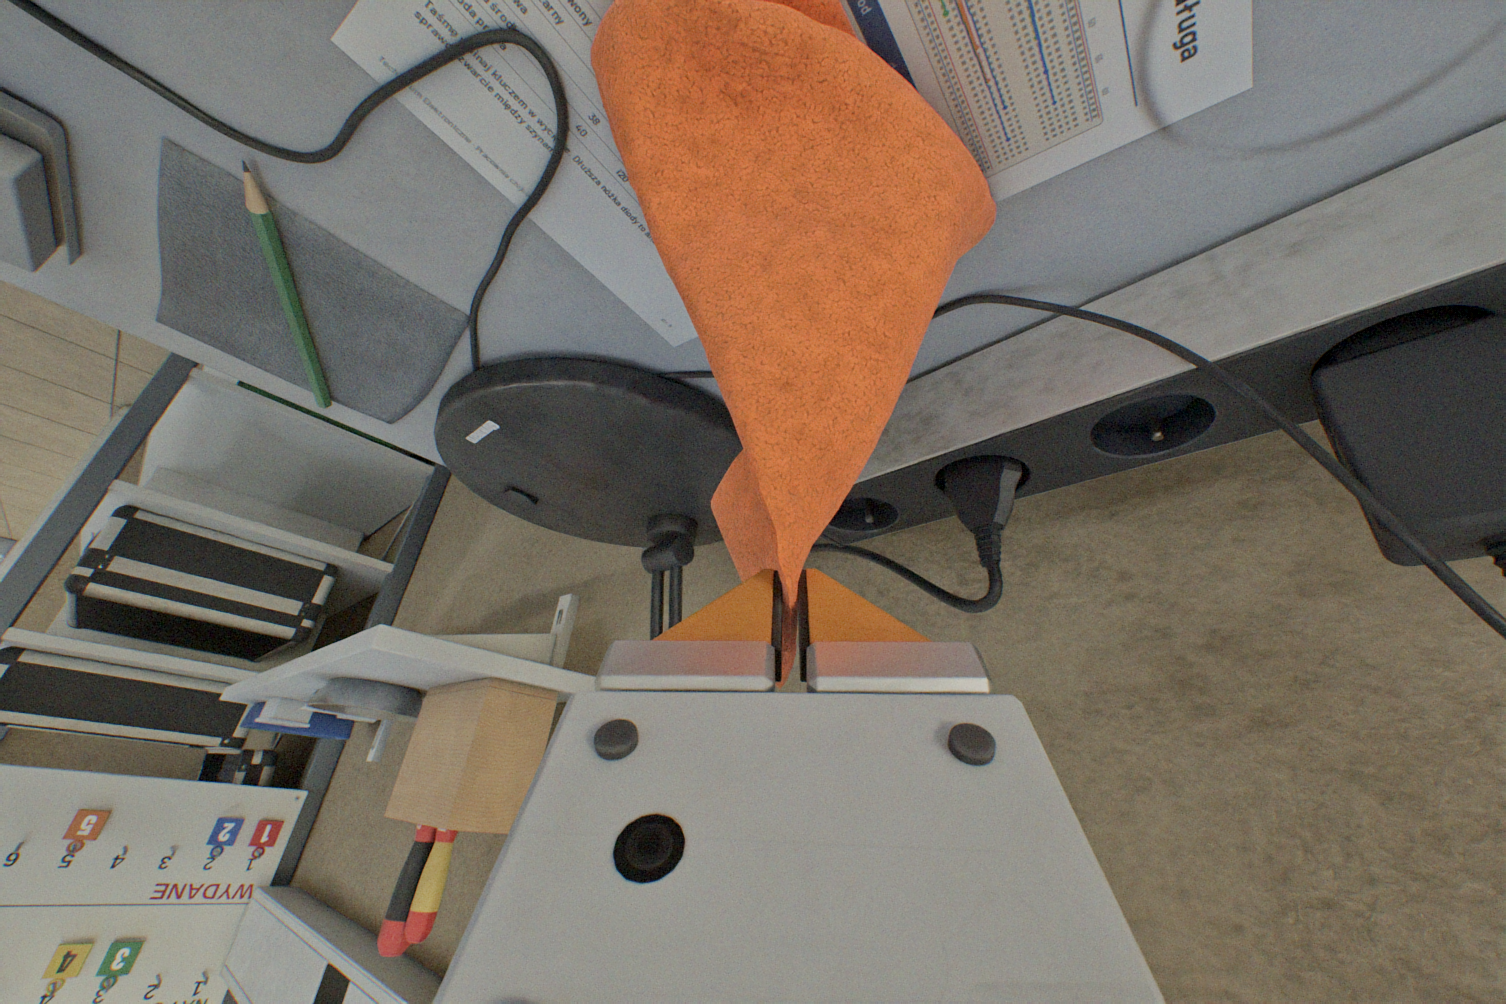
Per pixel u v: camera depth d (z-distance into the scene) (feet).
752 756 0.266
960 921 0.202
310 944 2.235
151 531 3.343
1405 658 0.737
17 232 0.717
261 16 0.557
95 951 2.659
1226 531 0.920
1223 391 0.654
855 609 0.413
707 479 1.103
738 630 0.389
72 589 3.079
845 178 0.529
